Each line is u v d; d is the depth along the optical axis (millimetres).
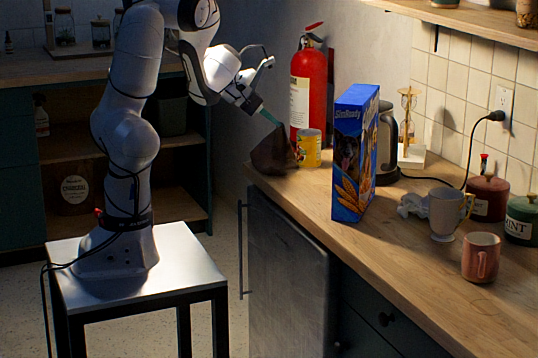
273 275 2423
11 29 4058
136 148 1841
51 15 3872
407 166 2474
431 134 2605
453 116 2482
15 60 3847
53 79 3590
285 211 2330
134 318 3436
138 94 1895
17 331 3340
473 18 2073
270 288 2462
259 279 2540
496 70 2265
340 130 2019
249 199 2520
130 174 1896
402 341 1847
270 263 2432
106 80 3723
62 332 2238
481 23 2005
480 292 1748
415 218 2120
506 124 2251
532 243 1952
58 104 4250
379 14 2811
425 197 2163
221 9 4246
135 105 1956
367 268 1866
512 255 1916
